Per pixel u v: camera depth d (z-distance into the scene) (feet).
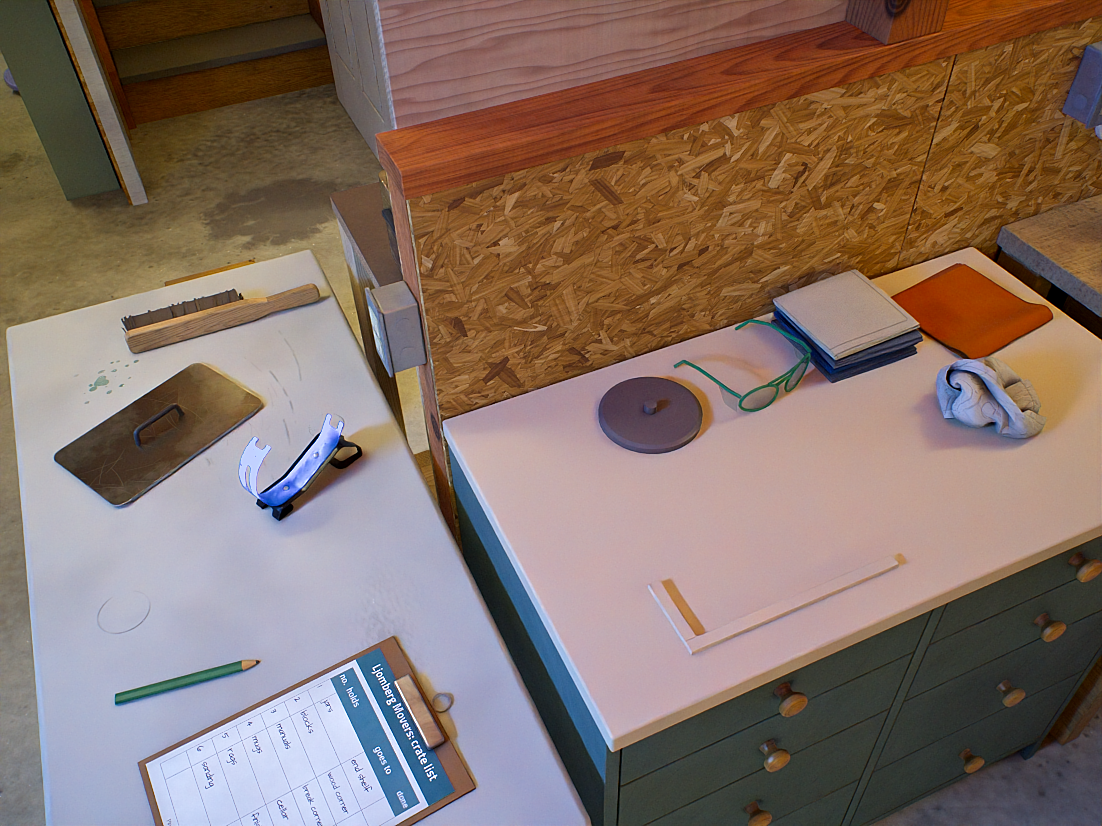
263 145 11.943
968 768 5.385
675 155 4.053
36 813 6.107
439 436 4.610
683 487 4.120
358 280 6.052
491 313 4.184
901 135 4.538
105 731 3.835
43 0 9.812
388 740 3.752
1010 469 4.142
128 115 12.178
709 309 4.754
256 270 5.983
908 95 4.393
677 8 3.965
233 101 12.695
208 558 4.419
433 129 3.771
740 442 4.297
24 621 7.113
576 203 3.996
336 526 4.528
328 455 4.668
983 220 5.210
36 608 4.257
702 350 4.742
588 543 3.923
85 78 10.013
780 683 3.792
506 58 3.789
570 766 4.224
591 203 4.029
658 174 4.079
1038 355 4.645
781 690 3.790
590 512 4.038
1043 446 4.230
